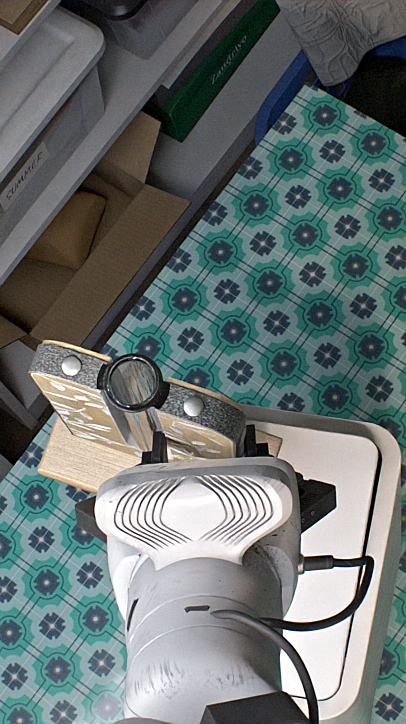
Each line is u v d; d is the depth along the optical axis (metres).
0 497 1.542
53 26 1.970
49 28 1.974
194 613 0.663
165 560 0.705
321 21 2.209
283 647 0.644
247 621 0.653
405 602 1.442
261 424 1.125
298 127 1.619
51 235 2.394
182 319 1.571
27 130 1.929
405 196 1.574
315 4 2.182
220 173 2.519
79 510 0.831
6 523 1.532
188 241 1.597
